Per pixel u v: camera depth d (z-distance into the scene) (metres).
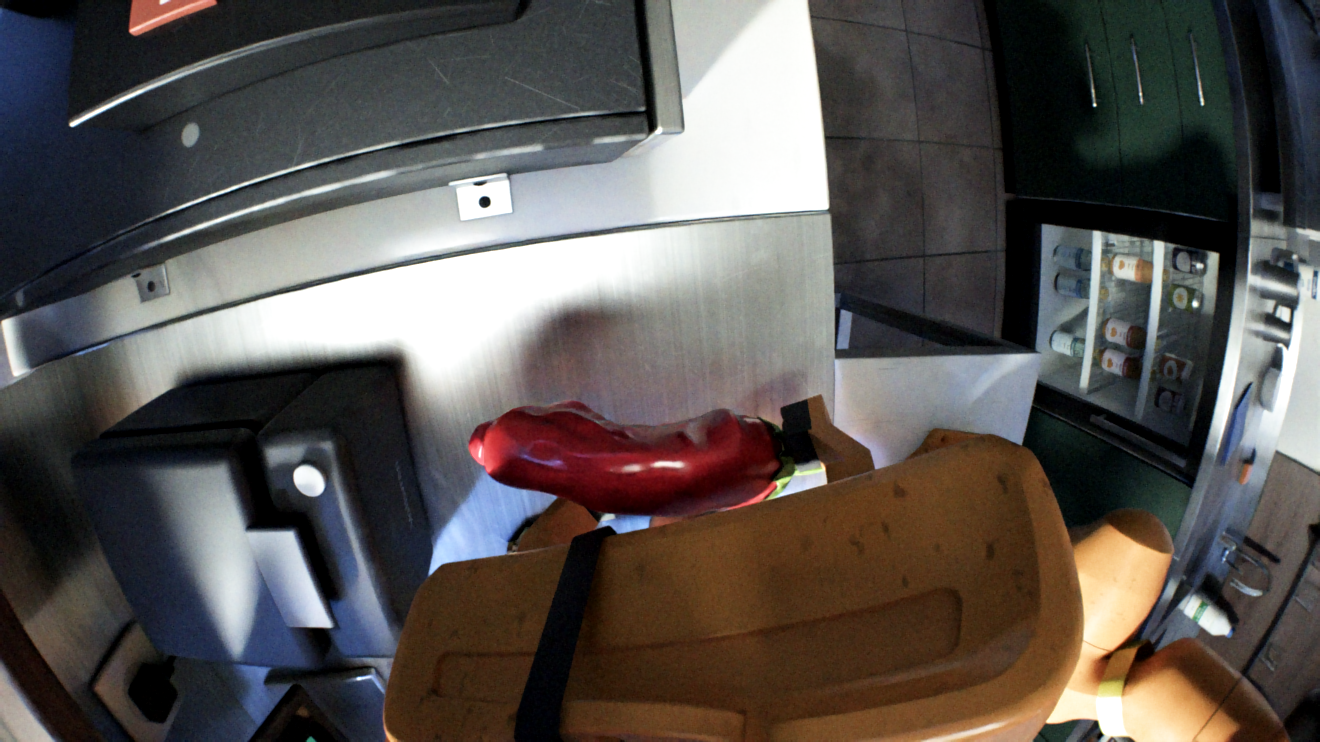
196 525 0.179
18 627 0.101
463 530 0.344
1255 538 0.827
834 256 1.330
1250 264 0.576
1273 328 0.646
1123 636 0.322
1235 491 0.888
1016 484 0.096
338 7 0.135
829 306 0.359
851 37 1.167
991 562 0.088
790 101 0.311
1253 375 0.710
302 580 0.197
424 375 0.310
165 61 0.109
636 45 0.189
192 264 0.250
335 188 0.180
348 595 0.219
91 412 0.247
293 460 0.196
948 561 0.094
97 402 0.247
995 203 1.409
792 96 0.311
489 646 0.134
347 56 0.163
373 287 0.288
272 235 0.262
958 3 1.192
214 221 0.167
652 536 0.142
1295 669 0.497
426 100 0.178
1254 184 0.528
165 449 0.172
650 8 0.189
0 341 0.750
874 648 0.091
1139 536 0.329
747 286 0.341
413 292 0.295
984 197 1.392
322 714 0.288
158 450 0.170
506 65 0.181
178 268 0.248
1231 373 0.662
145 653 0.237
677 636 0.113
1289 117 0.381
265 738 0.231
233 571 0.189
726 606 0.113
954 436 0.665
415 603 0.163
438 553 0.345
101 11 0.085
